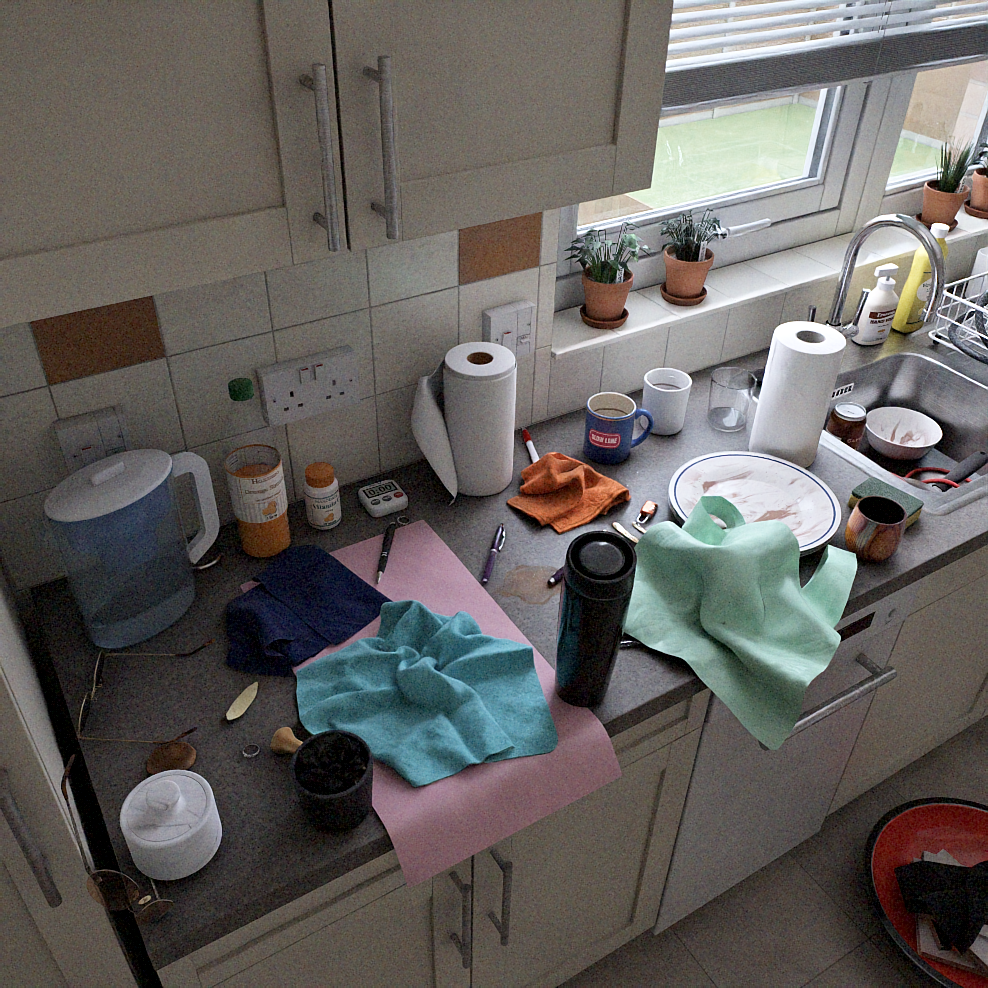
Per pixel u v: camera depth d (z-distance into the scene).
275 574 1.364
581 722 1.172
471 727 1.150
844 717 1.690
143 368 1.268
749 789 1.636
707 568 1.269
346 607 1.325
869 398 1.964
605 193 1.107
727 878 1.823
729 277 1.895
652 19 1.014
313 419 1.458
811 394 1.516
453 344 1.523
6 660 0.833
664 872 1.641
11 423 1.214
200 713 1.179
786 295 1.902
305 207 0.922
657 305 1.790
